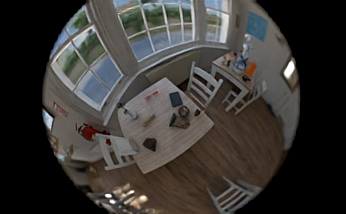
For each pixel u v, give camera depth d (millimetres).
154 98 698
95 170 613
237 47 1197
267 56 482
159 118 587
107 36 359
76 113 267
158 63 984
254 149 612
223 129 1063
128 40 598
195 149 989
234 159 699
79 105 297
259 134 722
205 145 992
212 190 446
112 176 670
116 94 727
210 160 831
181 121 521
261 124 808
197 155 928
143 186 640
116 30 387
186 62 1236
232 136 948
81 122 335
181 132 506
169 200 432
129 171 820
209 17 654
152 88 770
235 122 1064
